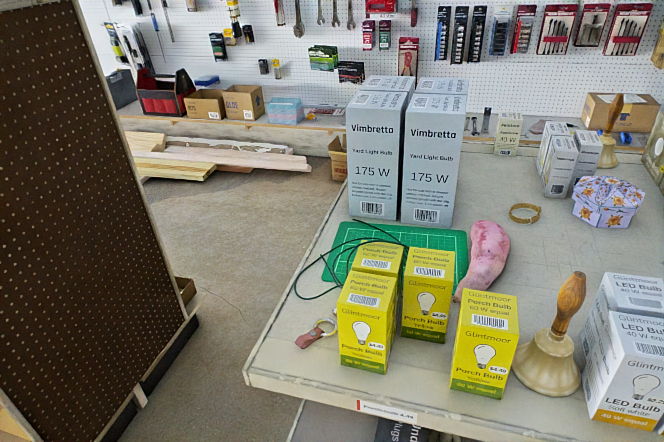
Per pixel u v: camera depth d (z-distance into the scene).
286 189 2.693
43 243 1.034
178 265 2.118
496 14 2.466
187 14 3.064
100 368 1.253
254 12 2.923
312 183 2.740
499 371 0.489
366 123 0.745
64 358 1.126
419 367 0.560
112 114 1.185
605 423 0.485
